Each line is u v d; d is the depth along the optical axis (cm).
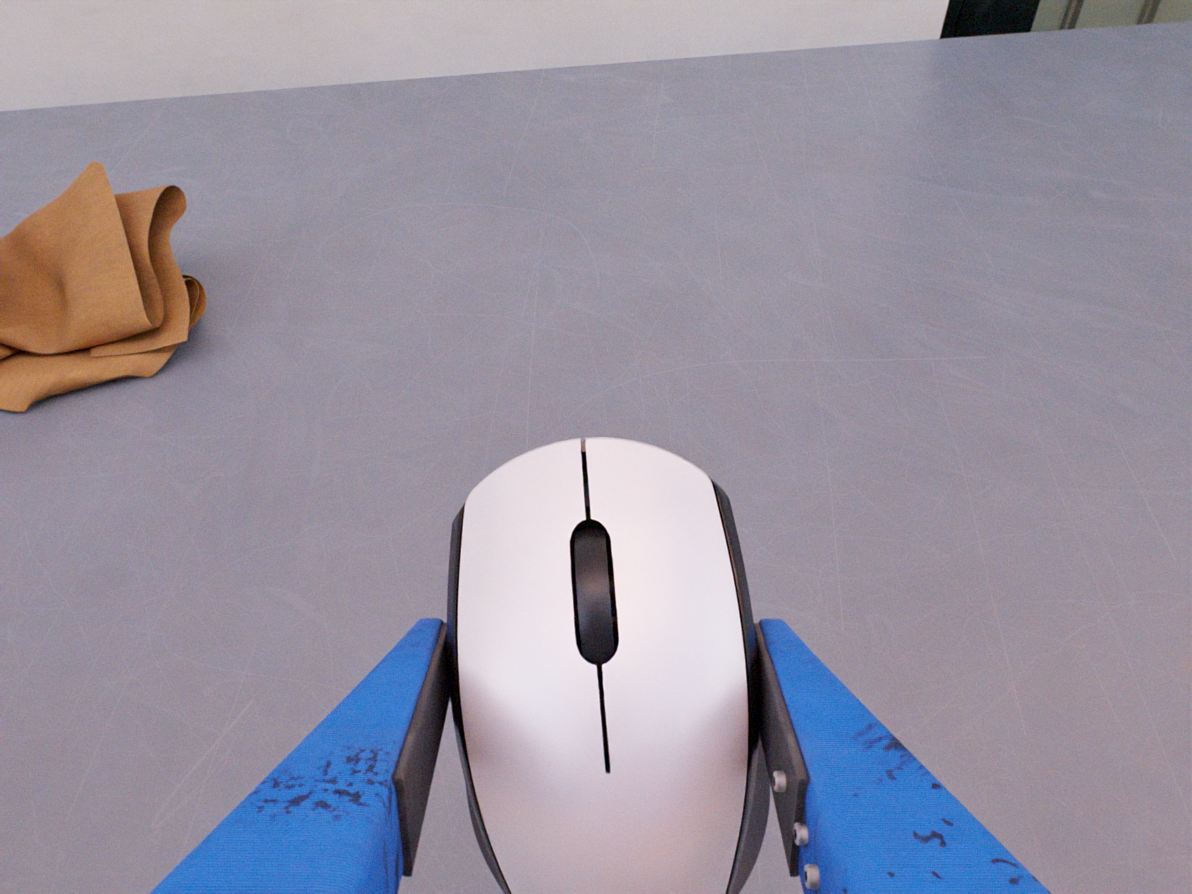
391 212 56.7
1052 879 28.5
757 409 44.2
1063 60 77.0
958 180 61.3
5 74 78.0
